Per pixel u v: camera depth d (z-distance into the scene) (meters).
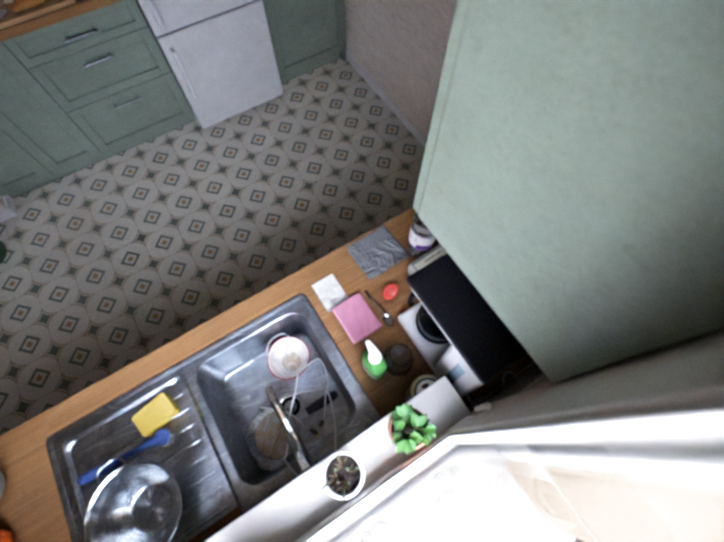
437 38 1.975
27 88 1.960
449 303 0.878
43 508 0.986
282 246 2.297
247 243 2.305
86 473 1.007
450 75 0.437
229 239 2.316
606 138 0.311
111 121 2.324
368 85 2.833
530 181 0.408
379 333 1.169
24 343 2.062
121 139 2.438
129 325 2.102
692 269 0.303
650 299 0.351
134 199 2.430
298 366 1.288
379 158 2.563
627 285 0.366
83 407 1.084
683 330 0.338
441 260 0.924
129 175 2.504
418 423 0.784
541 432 0.408
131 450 1.010
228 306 2.146
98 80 2.113
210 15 2.077
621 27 0.262
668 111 0.263
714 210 0.269
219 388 1.243
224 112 2.592
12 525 0.972
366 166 2.536
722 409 0.201
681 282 0.317
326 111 2.730
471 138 0.457
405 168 2.530
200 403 1.086
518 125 0.384
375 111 2.730
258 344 1.243
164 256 2.270
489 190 0.477
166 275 2.221
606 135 0.310
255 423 1.191
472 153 0.470
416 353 1.145
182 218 2.375
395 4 2.130
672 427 0.238
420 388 0.970
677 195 0.285
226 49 2.267
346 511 0.767
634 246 0.338
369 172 2.517
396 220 1.330
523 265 0.494
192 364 1.129
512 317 0.584
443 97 0.468
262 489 1.001
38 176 2.338
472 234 0.564
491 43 0.363
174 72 2.213
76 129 2.244
